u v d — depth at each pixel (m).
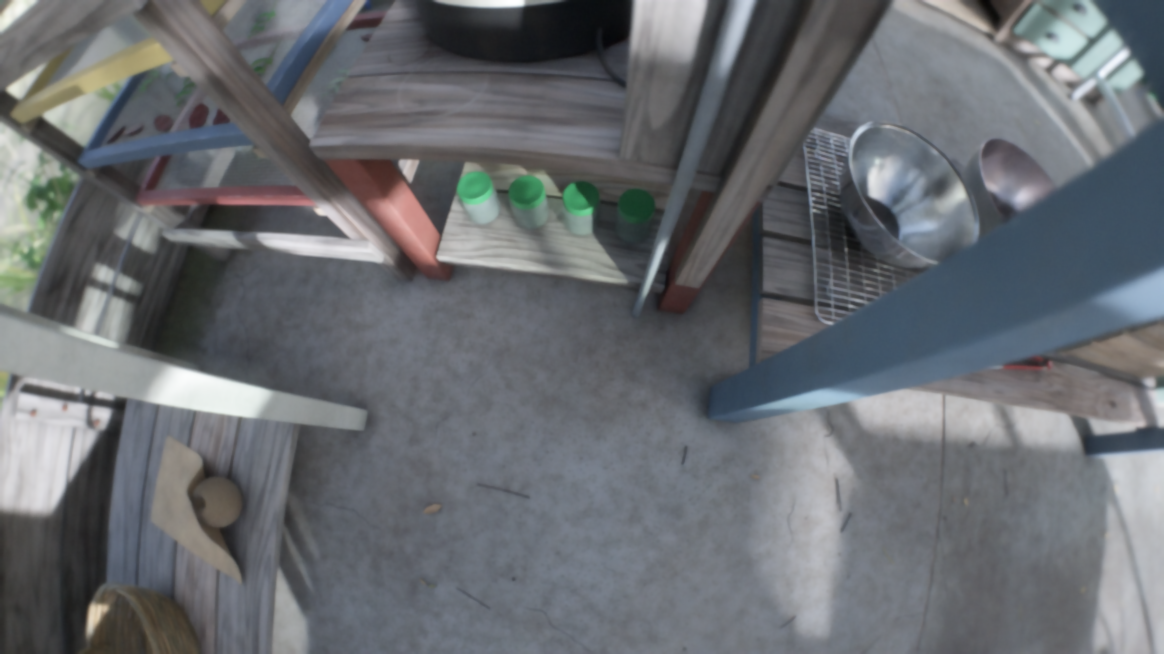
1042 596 0.629
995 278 0.174
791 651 0.660
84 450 0.611
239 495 0.560
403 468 0.767
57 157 0.390
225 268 0.890
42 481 0.486
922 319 0.240
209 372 0.821
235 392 0.435
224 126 0.401
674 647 0.674
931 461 0.743
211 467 0.592
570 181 0.791
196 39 0.248
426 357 0.822
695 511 0.740
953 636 0.634
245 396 0.454
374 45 0.471
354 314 0.848
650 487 0.754
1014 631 0.615
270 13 0.495
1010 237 0.162
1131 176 0.084
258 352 0.831
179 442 0.601
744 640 0.672
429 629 0.688
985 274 0.183
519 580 0.714
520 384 0.806
